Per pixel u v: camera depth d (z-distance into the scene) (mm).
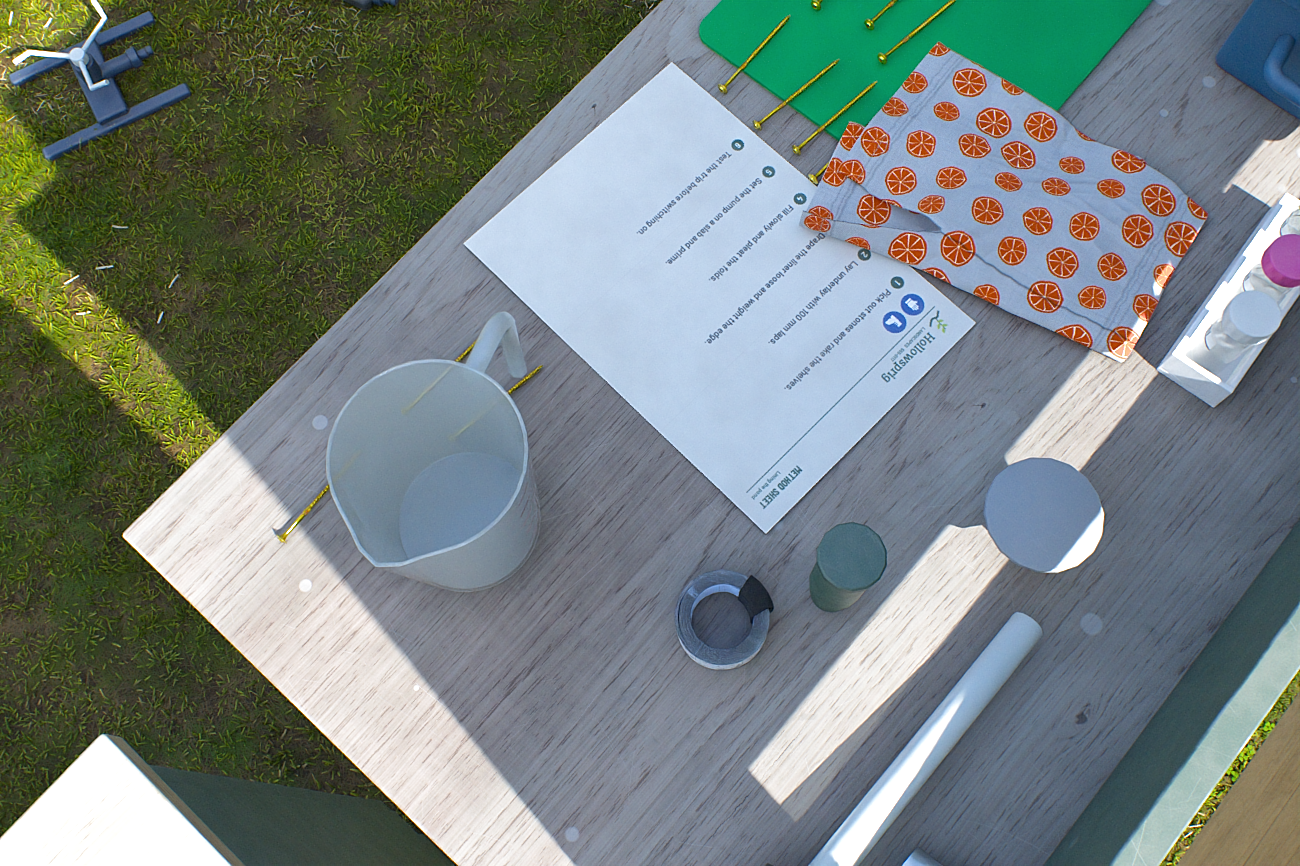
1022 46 938
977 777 782
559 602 821
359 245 1882
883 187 901
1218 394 835
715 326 878
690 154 919
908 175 899
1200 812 1607
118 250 1889
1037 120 916
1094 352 866
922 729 769
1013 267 870
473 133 1929
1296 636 685
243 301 1858
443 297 890
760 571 825
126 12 2018
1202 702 716
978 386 861
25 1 2031
